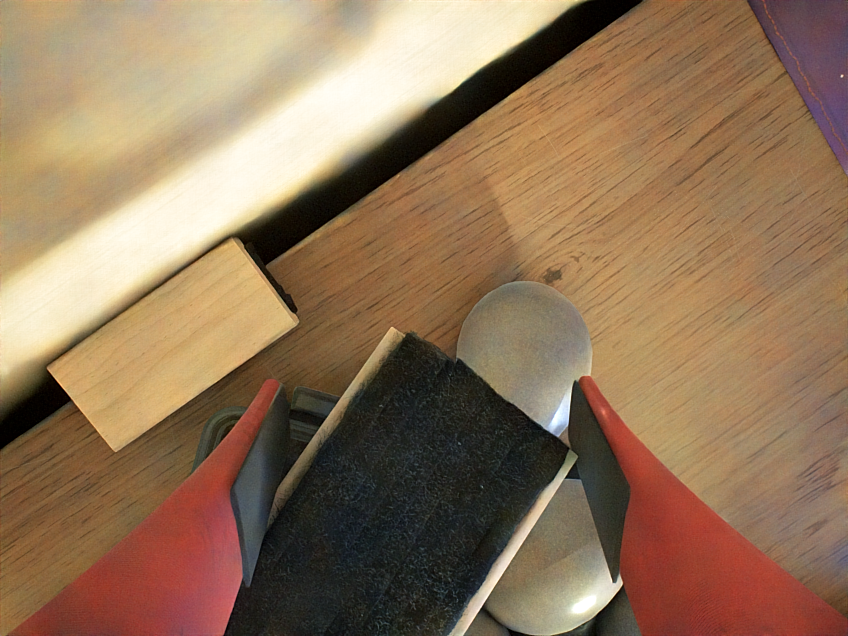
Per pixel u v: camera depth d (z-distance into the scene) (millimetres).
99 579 84
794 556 339
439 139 503
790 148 316
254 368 315
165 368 289
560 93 307
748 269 321
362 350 317
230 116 143
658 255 318
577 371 263
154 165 141
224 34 105
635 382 325
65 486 317
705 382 327
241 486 107
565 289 318
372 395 126
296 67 141
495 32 250
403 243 312
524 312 265
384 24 153
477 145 308
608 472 113
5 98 83
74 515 319
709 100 311
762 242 320
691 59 309
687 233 318
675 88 310
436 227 312
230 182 199
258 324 289
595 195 314
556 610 251
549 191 312
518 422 125
